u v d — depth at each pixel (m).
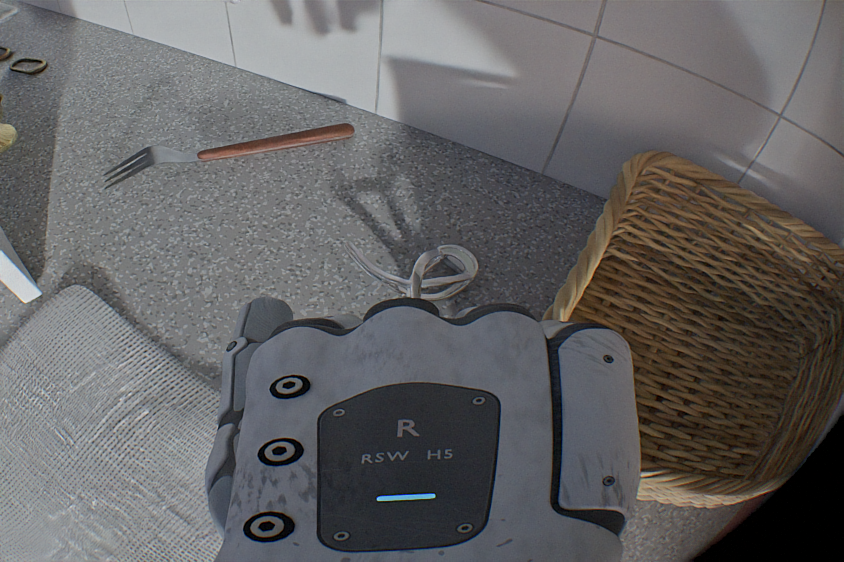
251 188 0.410
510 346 0.088
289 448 0.073
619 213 0.238
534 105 0.362
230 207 0.396
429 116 0.433
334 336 0.106
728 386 0.217
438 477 0.060
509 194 0.388
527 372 0.080
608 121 0.330
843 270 0.173
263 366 0.100
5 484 0.216
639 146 0.324
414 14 0.372
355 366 0.094
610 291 0.304
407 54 0.402
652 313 0.283
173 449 0.249
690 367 0.241
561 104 0.347
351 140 0.445
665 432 0.211
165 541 0.197
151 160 0.409
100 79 0.539
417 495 0.056
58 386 0.278
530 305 0.312
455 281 0.308
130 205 0.402
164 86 0.520
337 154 0.433
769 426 0.164
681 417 0.211
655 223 0.291
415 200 0.391
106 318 0.321
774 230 0.222
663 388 0.236
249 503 0.062
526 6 0.313
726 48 0.234
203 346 0.308
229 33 0.506
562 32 0.309
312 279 0.344
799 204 0.241
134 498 0.218
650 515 0.155
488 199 0.386
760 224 0.230
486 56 0.360
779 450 0.112
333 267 0.350
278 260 0.357
